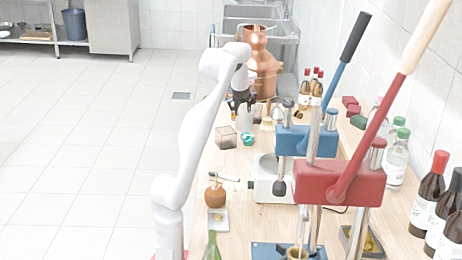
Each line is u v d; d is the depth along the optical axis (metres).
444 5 0.628
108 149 3.654
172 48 6.044
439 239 0.909
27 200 3.032
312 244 1.342
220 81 1.338
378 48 1.681
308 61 3.105
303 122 2.255
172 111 4.331
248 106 1.896
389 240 1.021
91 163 3.459
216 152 1.959
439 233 0.943
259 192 1.607
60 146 3.671
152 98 4.586
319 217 1.297
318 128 0.789
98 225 2.830
